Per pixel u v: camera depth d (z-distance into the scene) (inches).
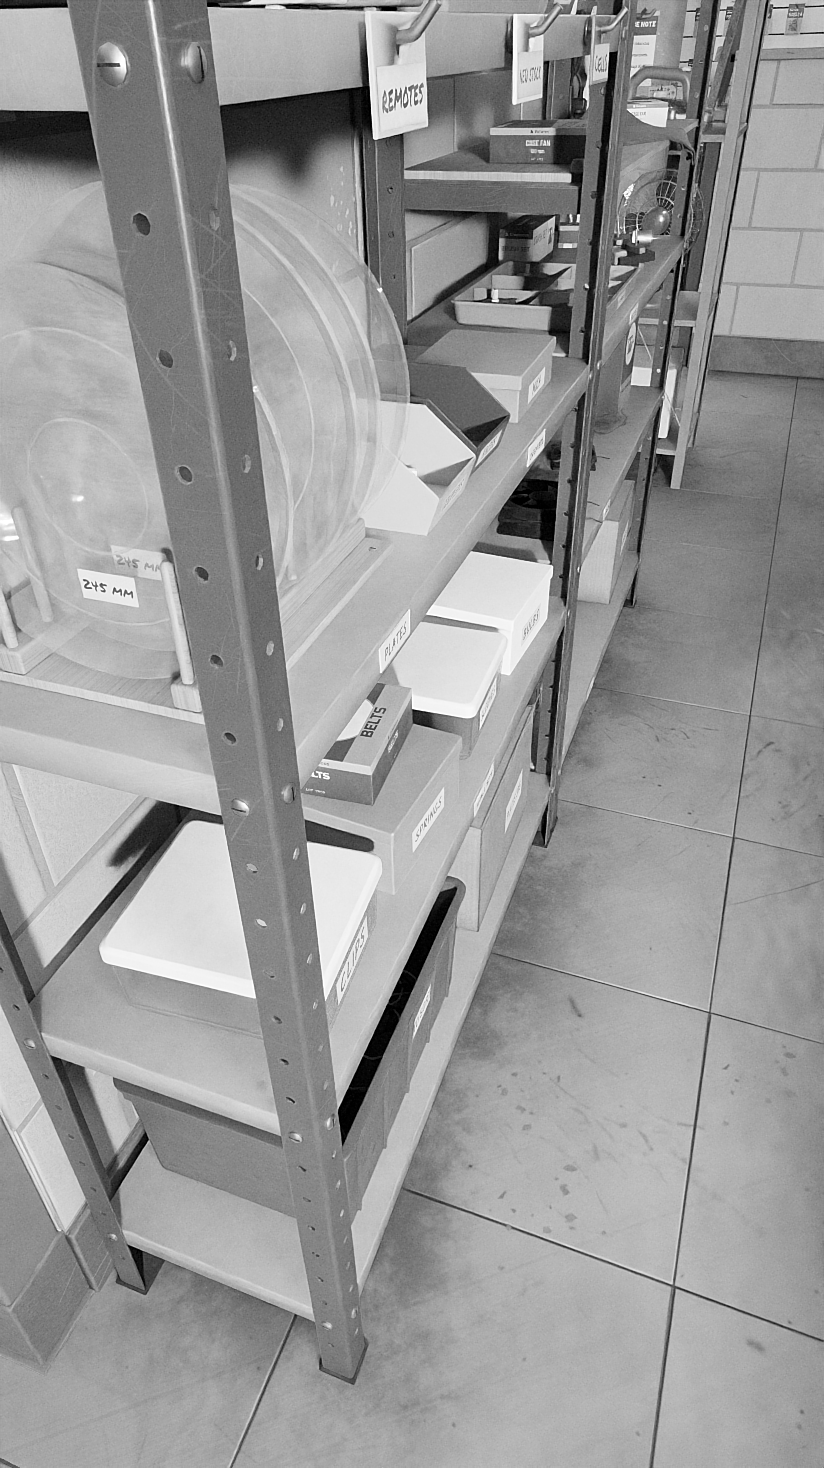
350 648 25.69
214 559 17.58
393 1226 45.64
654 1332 41.79
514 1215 45.94
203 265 14.71
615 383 75.44
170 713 23.09
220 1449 38.67
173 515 17.33
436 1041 47.51
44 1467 38.35
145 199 14.13
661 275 66.18
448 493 31.52
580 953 58.85
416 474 33.62
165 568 20.72
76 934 36.60
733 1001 55.76
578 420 49.94
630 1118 49.90
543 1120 49.89
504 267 61.27
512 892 56.92
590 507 61.96
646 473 87.22
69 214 29.04
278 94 15.96
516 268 61.86
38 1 15.96
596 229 44.57
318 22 16.74
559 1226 45.49
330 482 27.85
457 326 53.78
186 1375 40.80
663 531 108.22
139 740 22.47
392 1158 42.63
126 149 13.81
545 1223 45.61
